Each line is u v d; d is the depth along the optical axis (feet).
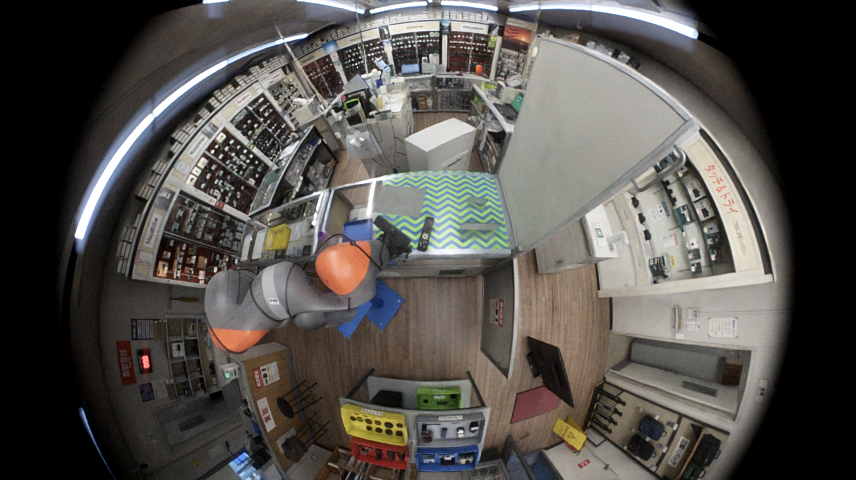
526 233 2.103
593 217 2.547
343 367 5.056
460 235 2.650
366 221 2.807
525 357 4.694
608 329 4.288
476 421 2.415
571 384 4.030
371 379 4.369
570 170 0.891
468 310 5.264
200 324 2.344
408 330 5.259
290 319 1.336
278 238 2.977
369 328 5.342
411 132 6.827
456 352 4.993
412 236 2.699
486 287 4.701
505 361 2.761
